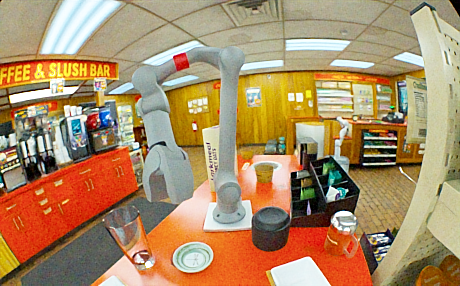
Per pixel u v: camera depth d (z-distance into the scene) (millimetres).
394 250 158
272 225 323
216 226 436
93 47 1270
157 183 346
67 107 1404
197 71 3770
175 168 318
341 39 1663
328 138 2825
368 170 2324
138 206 2140
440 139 82
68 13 517
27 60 614
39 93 1138
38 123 1009
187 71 3622
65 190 1300
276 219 343
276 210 378
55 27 554
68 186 1349
